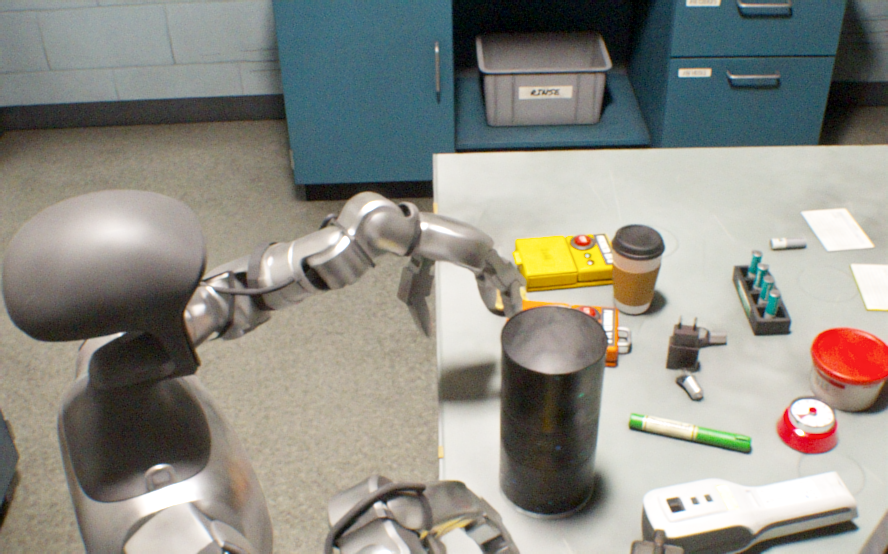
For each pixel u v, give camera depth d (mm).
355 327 2661
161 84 3501
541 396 938
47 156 3434
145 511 716
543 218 1483
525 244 1379
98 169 3352
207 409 812
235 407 2432
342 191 3136
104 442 738
